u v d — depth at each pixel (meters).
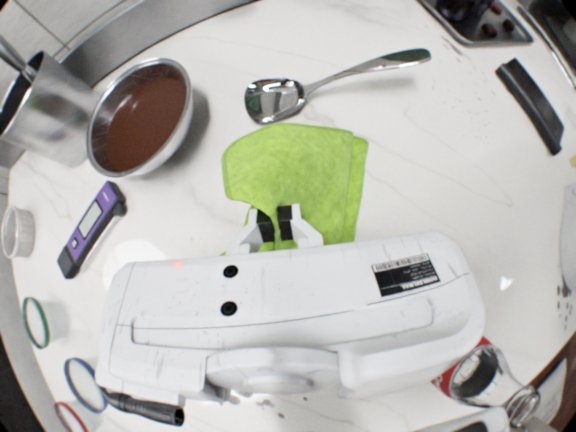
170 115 0.251
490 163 0.241
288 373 0.089
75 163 0.288
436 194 0.244
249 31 0.295
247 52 0.289
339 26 0.283
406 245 0.126
